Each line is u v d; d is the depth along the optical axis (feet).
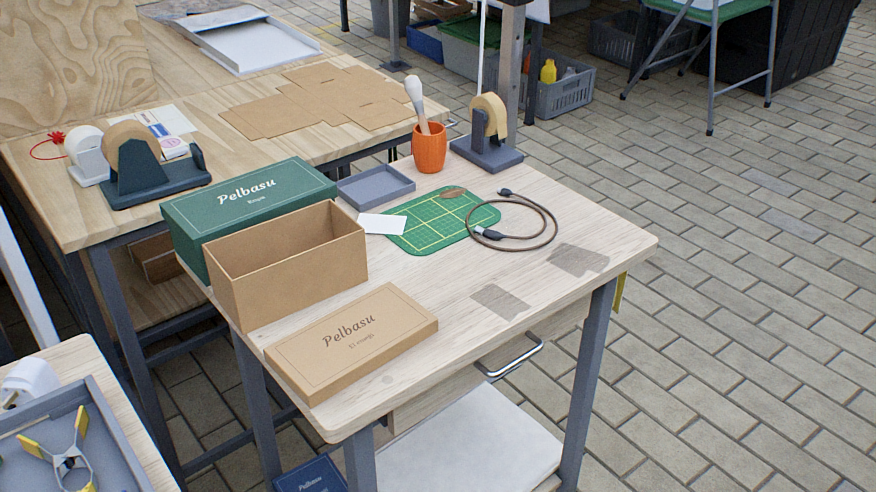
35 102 4.266
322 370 2.641
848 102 10.433
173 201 3.215
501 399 4.986
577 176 8.737
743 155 9.167
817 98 10.555
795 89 10.834
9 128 4.246
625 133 9.665
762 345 6.349
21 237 7.662
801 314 6.686
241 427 5.588
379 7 12.285
